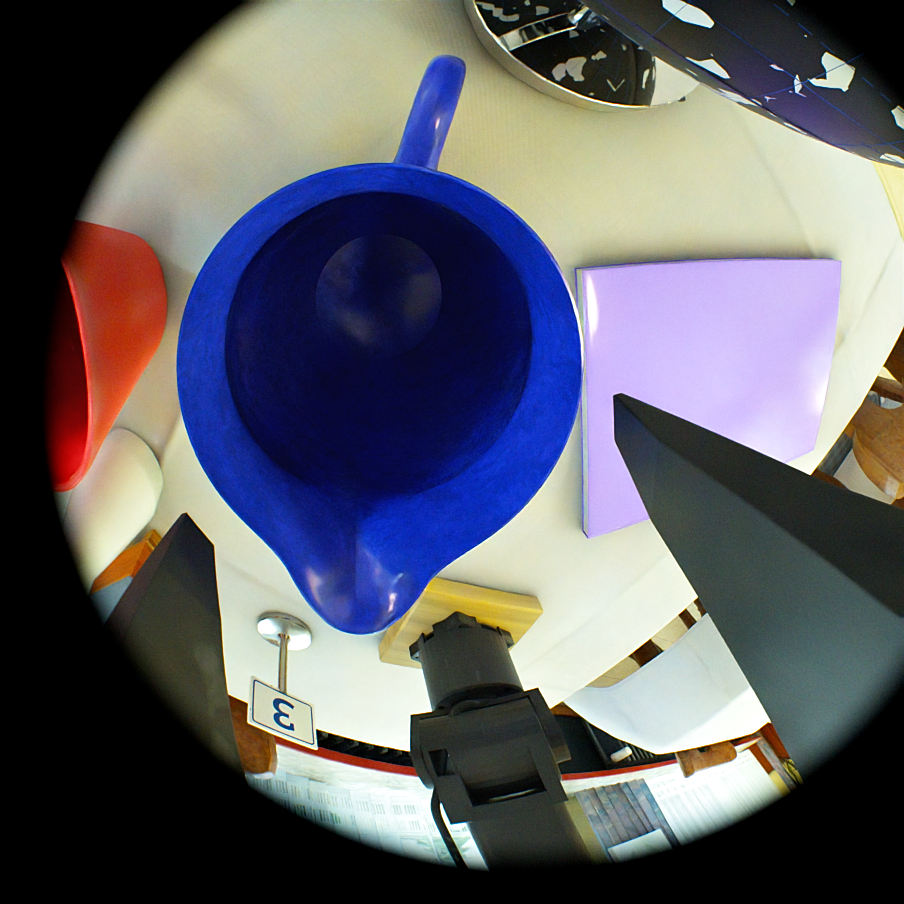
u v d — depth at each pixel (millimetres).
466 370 187
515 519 268
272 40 126
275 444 126
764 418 292
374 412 184
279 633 242
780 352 273
